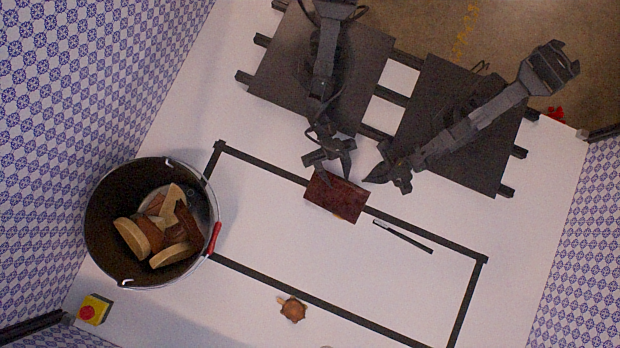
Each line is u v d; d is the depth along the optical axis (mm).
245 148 1241
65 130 843
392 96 1263
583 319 1030
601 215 1126
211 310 1166
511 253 1245
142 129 1188
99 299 1117
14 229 811
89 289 1152
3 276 835
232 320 1165
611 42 2324
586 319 1020
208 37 1285
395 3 2269
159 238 1020
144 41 997
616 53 2316
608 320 952
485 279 1228
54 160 848
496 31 2284
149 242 1070
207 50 1279
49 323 1062
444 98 1257
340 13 841
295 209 1223
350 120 1237
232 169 1229
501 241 1249
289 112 1266
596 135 1251
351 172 1250
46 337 1006
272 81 1239
